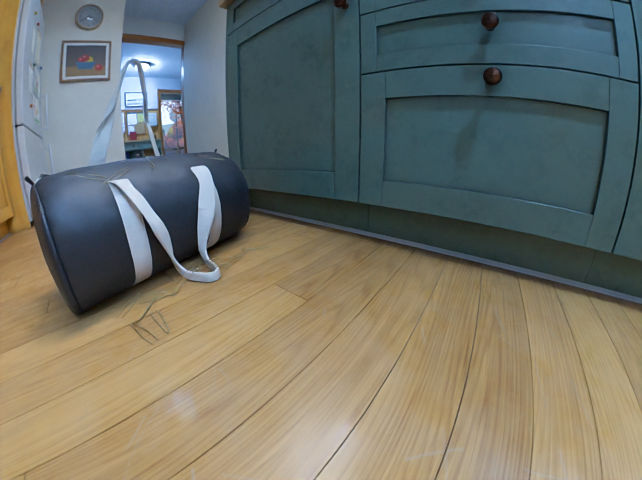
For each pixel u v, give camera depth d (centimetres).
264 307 34.1
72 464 8.2
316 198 72.0
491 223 38.1
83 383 16.4
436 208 44.4
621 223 21.9
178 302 33.9
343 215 67.5
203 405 18.1
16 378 12.3
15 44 42.7
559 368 18.1
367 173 51.9
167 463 11.9
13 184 68.4
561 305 28.8
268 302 35.3
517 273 40.8
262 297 36.6
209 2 188.0
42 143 107.4
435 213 44.8
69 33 101.0
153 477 10.4
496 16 23.4
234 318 31.3
